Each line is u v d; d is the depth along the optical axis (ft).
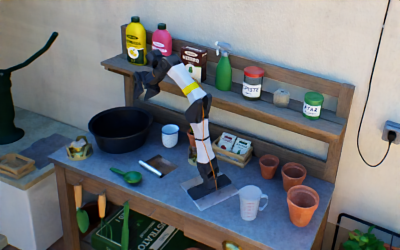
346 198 6.589
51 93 8.406
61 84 8.195
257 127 6.757
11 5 7.895
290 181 5.801
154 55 5.521
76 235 6.862
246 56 6.339
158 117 7.255
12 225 7.503
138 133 6.263
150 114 6.828
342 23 5.563
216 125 6.856
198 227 5.463
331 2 5.516
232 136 6.668
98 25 7.264
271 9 5.889
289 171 6.123
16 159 7.276
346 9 5.472
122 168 6.045
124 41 6.886
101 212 6.012
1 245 7.651
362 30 5.493
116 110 6.864
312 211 5.245
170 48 6.332
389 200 6.296
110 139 6.080
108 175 5.874
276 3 5.825
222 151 6.416
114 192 5.960
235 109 6.586
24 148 7.665
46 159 7.399
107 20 7.144
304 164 6.418
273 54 6.144
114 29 7.159
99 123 6.640
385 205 6.356
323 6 5.578
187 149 6.657
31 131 8.163
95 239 6.998
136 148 6.474
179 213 5.466
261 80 6.394
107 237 6.997
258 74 5.784
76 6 7.294
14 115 7.796
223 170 6.276
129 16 6.929
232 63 6.286
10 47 8.351
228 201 5.674
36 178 7.006
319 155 6.489
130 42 6.465
